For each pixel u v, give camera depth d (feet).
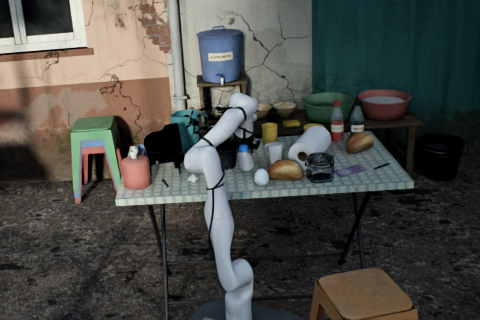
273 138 9.010
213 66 12.214
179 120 8.826
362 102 12.283
